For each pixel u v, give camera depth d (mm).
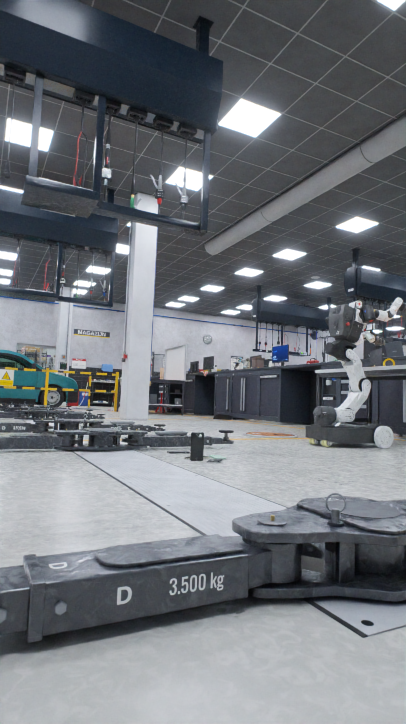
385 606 858
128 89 3690
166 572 763
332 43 4428
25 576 720
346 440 3976
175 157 6627
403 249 10148
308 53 4566
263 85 5051
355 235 9415
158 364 17586
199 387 10850
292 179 7152
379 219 8564
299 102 5315
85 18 3479
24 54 3342
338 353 4212
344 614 819
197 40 4227
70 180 7456
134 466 2475
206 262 11641
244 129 5870
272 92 5160
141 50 3672
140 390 7554
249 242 10060
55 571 724
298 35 4347
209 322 18716
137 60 3650
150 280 7766
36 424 4206
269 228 9206
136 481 2037
